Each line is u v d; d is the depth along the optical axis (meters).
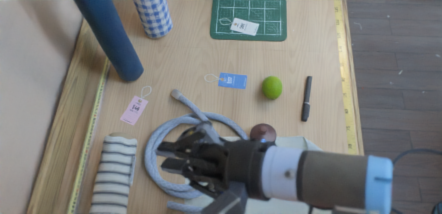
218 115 0.941
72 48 0.986
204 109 0.968
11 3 0.721
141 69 0.991
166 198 0.864
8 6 0.712
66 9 0.943
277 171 0.404
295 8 1.116
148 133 0.940
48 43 0.864
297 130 0.935
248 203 0.855
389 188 0.354
